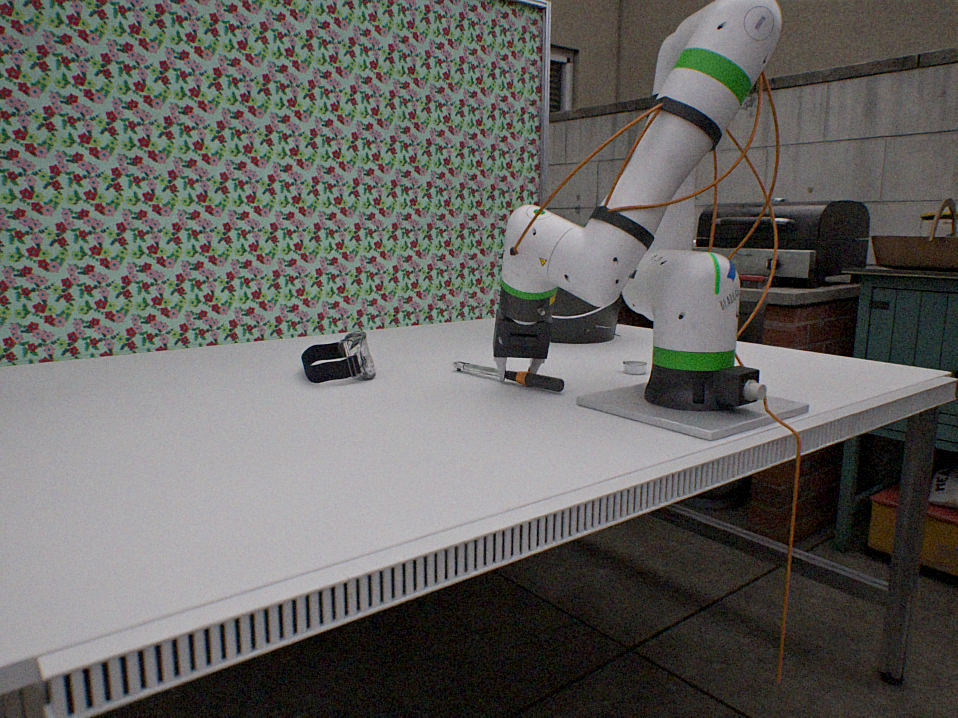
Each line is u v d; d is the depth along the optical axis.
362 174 2.064
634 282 1.303
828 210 2.269
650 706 1.608
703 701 1.625
